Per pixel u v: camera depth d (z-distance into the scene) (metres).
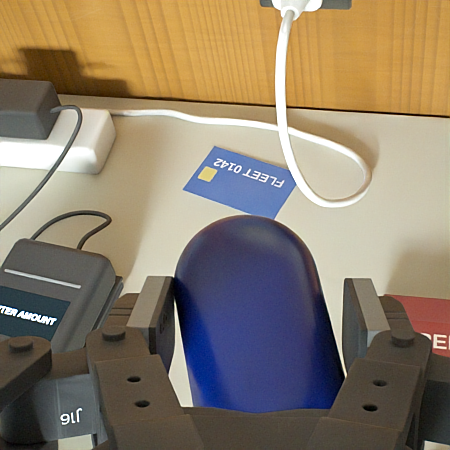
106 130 0.694
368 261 0.602
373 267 0.598
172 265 0.625
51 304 0.556
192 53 0.692
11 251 0.593
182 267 0.206
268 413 0.142
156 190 0.675
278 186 0.658
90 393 0.164
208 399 0.190
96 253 0.581
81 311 0.554
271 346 0.192
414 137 0.672
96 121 0.687
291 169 0.554
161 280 0.204
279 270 0.201
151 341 0.177
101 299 0.577
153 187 0.677
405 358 0.158
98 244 0.648
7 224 0.662
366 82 0.674
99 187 0.686
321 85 0.688
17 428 0.162
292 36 0.652
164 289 0.198
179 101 0.744
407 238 0.610
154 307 0.187
